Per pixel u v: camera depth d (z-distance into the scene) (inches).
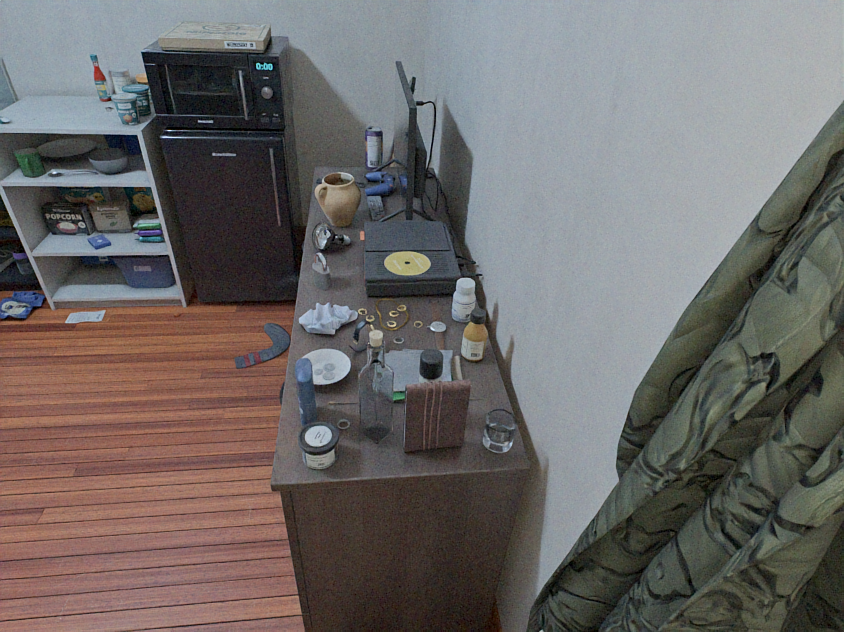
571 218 32.20
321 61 95.89
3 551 61.79
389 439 38.46
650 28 23.13
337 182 64.21
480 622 51.48
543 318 37.55
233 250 94.20
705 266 19.84
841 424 9.18
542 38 36.42
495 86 48.91
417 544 41.94
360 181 75.31
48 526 64.54
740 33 17.75
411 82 80.19
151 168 85.14
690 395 11.98
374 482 36.01
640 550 14.96
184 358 89.69
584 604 17.03
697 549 12.09
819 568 12.10
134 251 93.12
